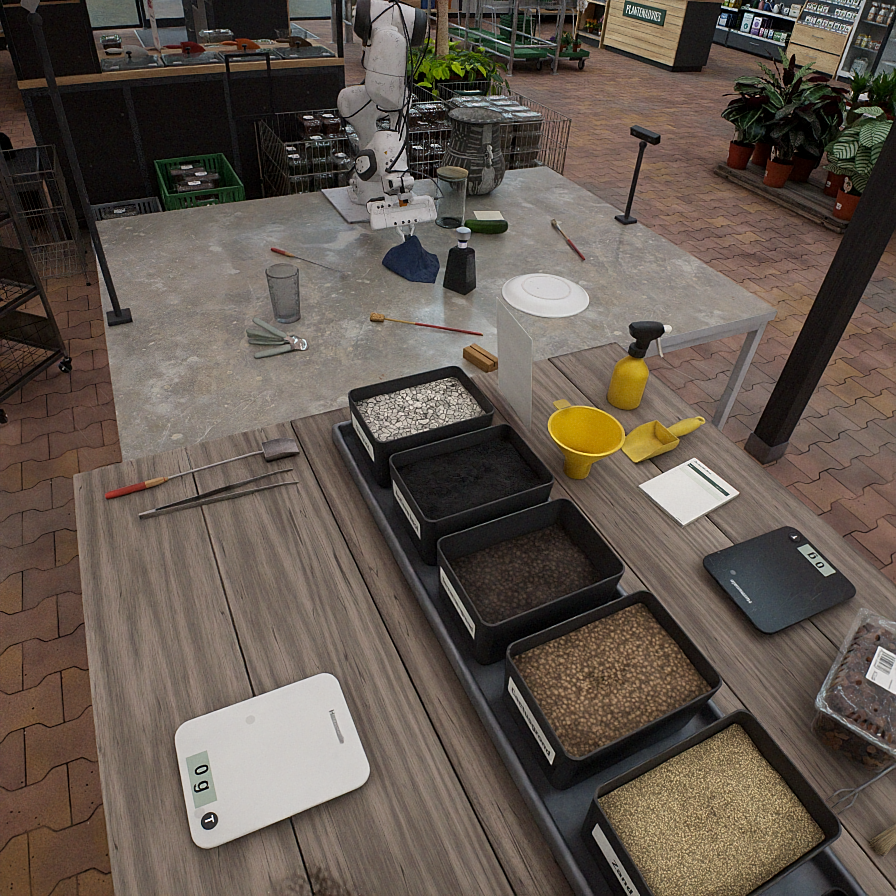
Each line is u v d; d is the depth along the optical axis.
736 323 1.833
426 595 0.886
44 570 2.004
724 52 10.382
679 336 1.753
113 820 0.678
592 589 0.820
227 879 0.644
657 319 1.799
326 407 1.424
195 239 2.031
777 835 0.621
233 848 0.667
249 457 1.122
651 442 1.208
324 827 0.689
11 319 2.700
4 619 1.862
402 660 0.850
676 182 5.109
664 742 0.776
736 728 0.707
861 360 3.229
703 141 6.090
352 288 1.835
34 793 1.507
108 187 3.679
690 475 1.135
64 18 3.099
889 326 3.525
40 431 2.492
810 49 9.472
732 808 0.642
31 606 1.902
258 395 1.444
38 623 1.861
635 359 1.226
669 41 8.491
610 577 0.826
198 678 0.811
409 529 0.979
